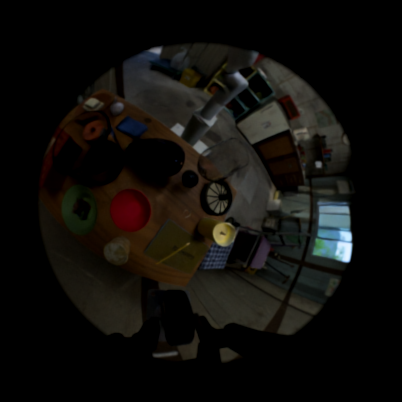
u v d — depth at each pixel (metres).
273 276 1.128
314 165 1.106
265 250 0.765
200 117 0.449
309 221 1.087
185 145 0.333
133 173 0.253
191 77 0.686
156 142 0.173
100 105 0.132
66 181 0.129
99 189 0.201
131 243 0.250
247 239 0.846
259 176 1.611
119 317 0.079
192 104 0.927
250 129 1.194
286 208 1.647
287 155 1.169
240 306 0.325
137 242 0.260
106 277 0.160
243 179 1.351
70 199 0.133
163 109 0.760
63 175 0.111
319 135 0.629
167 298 0.071
